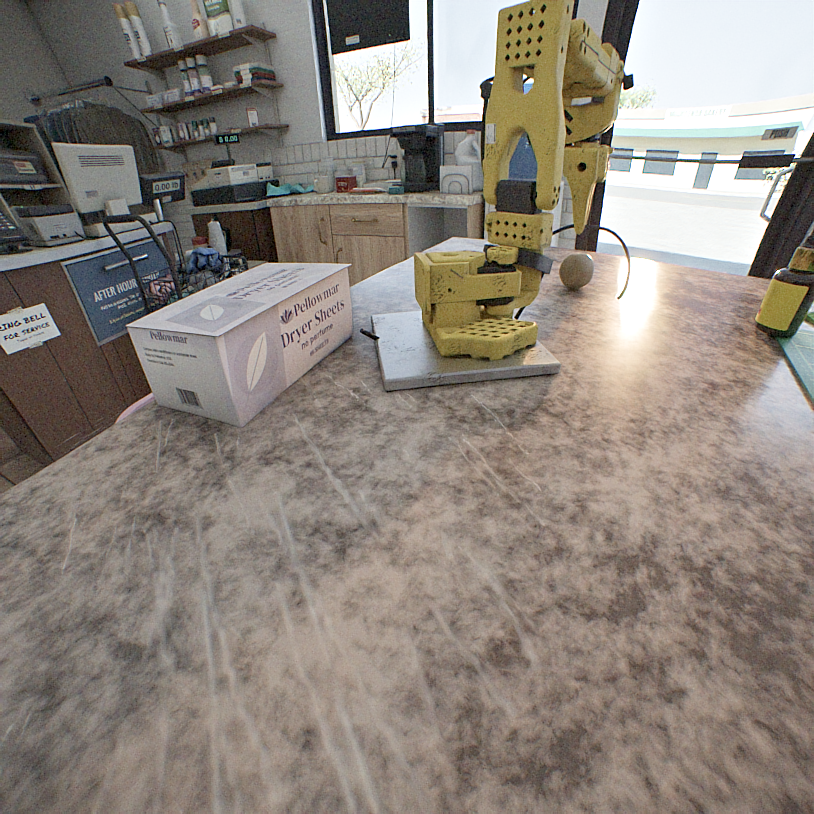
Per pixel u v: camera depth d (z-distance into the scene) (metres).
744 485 0.208
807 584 0.155
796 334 0.384
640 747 0.113
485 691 0.132
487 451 0.244
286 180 2.469
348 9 1.781
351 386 0.312
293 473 0.233
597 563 0.175
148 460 0.244
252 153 2.451
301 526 0.200
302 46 1.941
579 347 0.360
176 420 0.282
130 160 1.472
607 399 0.287
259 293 0.295
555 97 0.252
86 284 1.411
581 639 0.146
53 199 2.723
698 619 0.147
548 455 0.239
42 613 0.155
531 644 0.146
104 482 0.227
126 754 0.115
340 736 0.121
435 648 0.147
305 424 0.273
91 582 0.168
